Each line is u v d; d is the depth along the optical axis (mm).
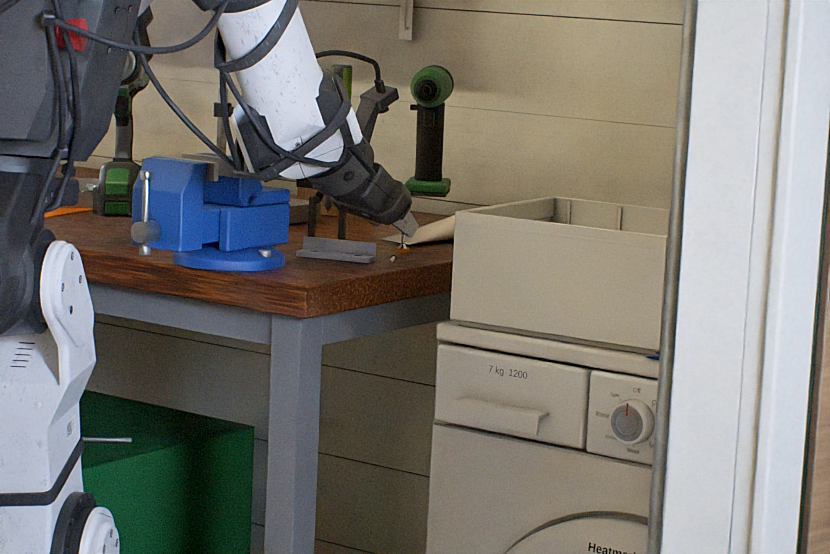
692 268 1645
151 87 3491
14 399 2216
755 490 1627
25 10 1984
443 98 2913
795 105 1575
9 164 2114
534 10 3043
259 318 2554
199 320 2612
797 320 1627
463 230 2493
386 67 3207
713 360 1643
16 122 2017
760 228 1608
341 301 2512
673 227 1761
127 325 3579
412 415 3246
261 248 2582
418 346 3226
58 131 2082
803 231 1615
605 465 2414
